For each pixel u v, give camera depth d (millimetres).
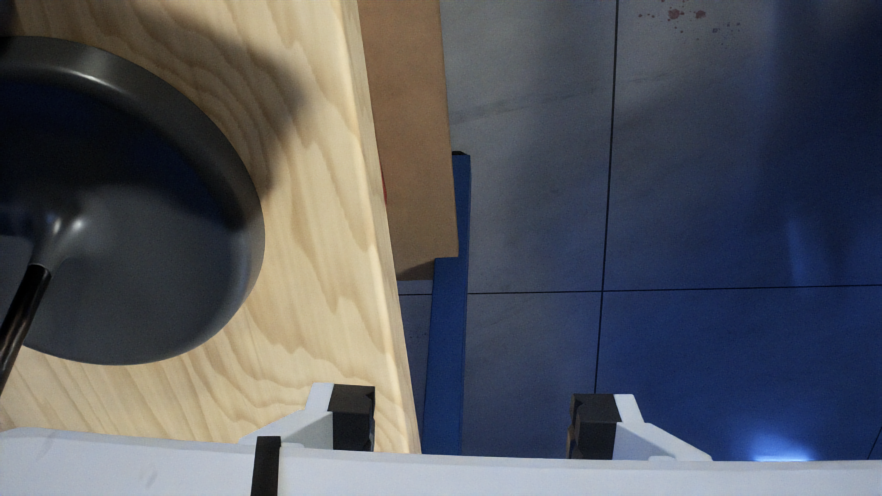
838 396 1698
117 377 359
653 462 172
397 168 1090
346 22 255
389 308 333
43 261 276
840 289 1502
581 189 1384
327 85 262
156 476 159
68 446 165
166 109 259
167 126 259
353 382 353
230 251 291
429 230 1155
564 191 1388
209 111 270
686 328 1582
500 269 1504
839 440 1796
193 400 366
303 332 335
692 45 1204
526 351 1637
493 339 1619
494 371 1678
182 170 271
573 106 1283
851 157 1314
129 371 356
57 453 163
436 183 1103
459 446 988
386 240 329
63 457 162
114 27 250
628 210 1407
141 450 166
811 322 1560
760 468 169
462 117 1304
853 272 1474
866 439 1793
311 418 201
